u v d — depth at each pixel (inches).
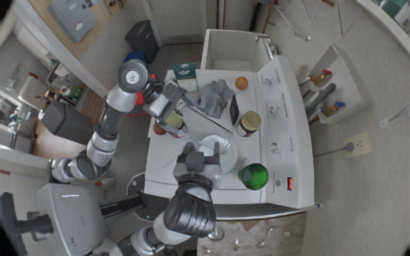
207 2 53.96
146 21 59.64
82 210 11.36
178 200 6.88
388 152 5.22
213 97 22.02
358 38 7.78
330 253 8.07
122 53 60.26
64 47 23.29
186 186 7.91
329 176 14.54
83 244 7.60
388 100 5.38
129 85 8.73
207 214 6.79
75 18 21.06
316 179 17.55
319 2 12.19
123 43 58.66
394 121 4.65
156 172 20.11
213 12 60.18
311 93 20.86
